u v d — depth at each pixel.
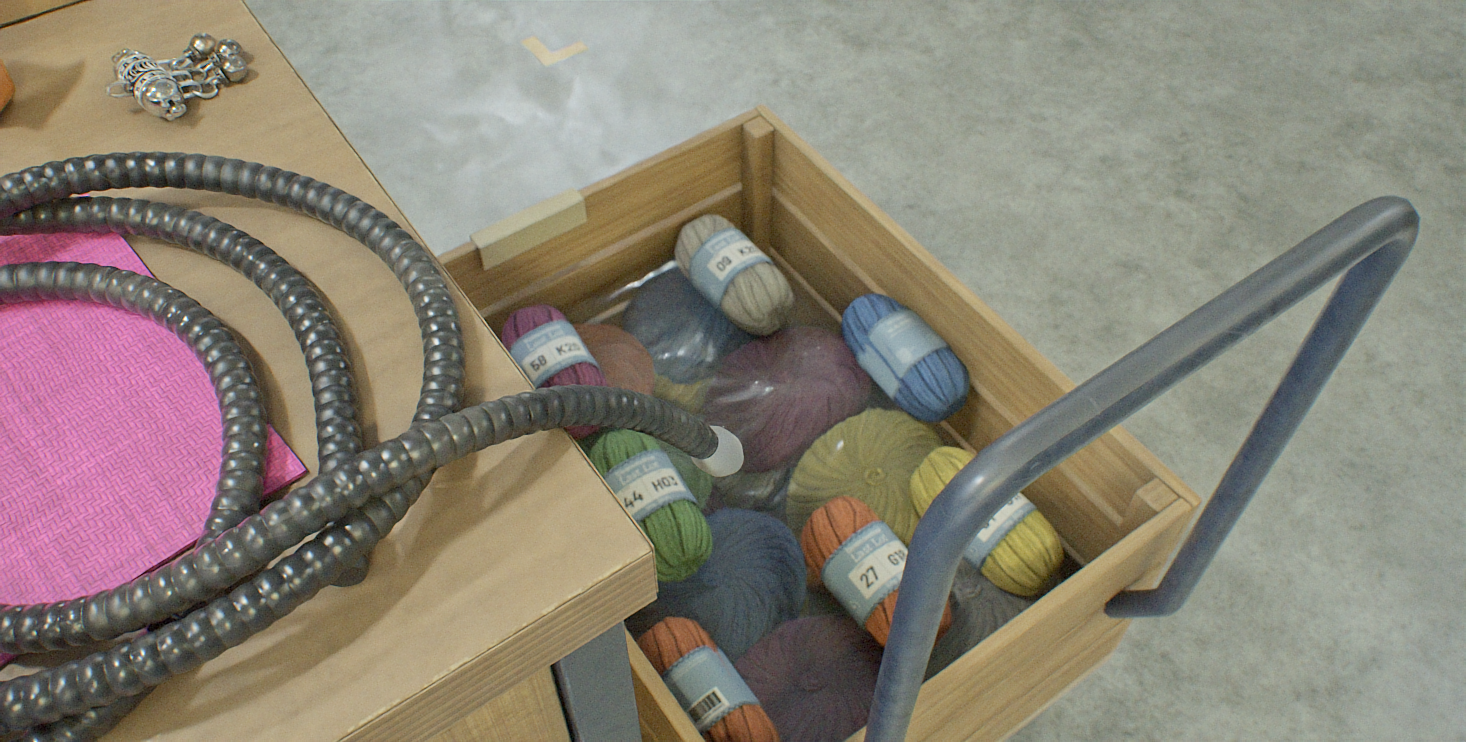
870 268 1.158
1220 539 0.809
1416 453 1.430
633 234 1.207
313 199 0.415
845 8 1.992
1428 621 1.295
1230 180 1.727
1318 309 1.573
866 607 0.932
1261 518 1.376
